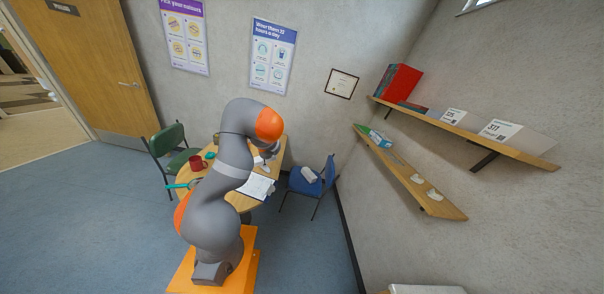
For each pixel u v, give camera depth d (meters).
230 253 0.545
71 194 1.101
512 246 0.451
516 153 0.371
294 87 1.414
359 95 1.438
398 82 1.034
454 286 0.541
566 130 0.395
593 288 0.304
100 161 1.448
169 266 0.934
